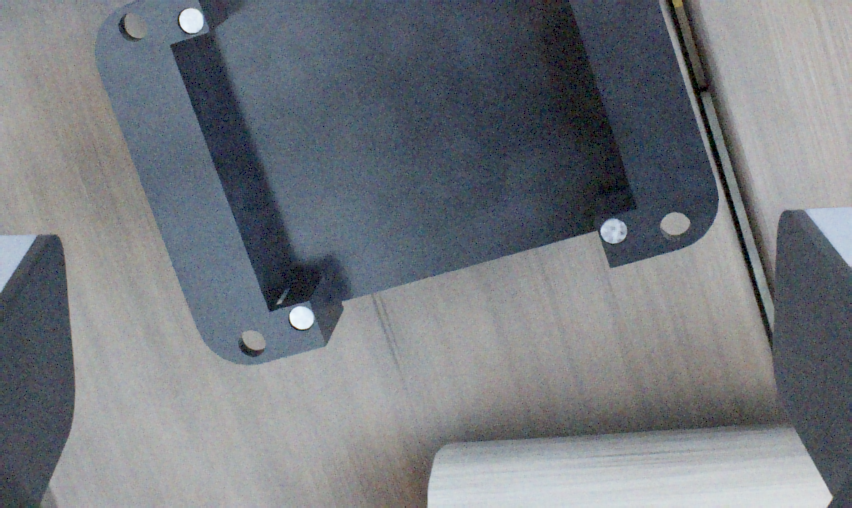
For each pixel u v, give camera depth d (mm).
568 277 301
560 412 307
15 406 129
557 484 281
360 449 314
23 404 132
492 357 306
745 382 301
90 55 303
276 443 316
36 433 136
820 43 286
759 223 295
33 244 143
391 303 307
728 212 298
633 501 275
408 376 309
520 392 307
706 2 287
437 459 294
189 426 318
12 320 129
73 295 315
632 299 301
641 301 300
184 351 314
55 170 309
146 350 315
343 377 311
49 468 141
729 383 302
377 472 315
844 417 131
